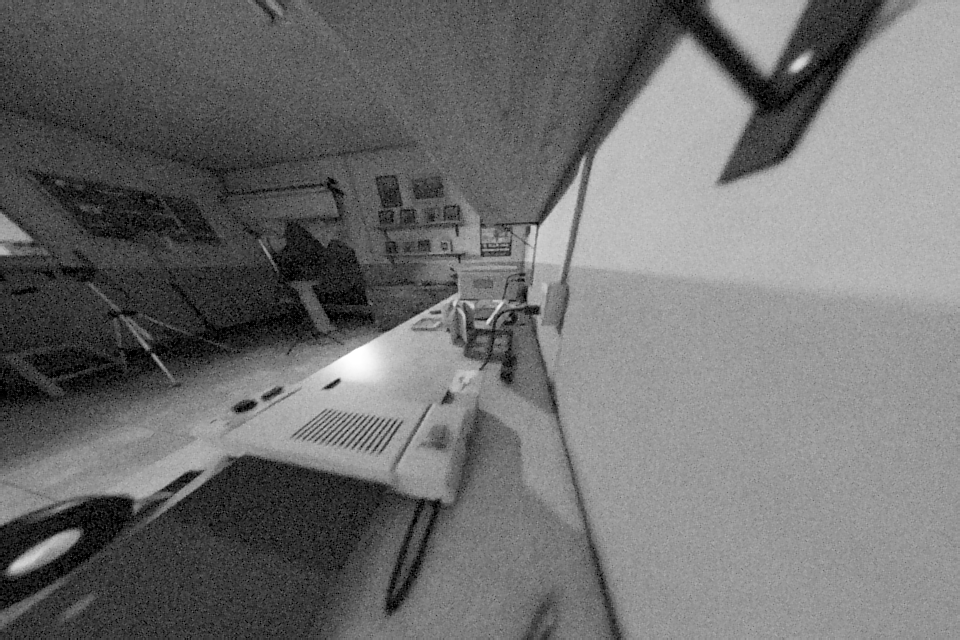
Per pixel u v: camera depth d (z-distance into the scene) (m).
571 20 0.143
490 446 0.287
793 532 0.062
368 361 0.541
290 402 0.293
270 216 2.238
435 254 2.230
